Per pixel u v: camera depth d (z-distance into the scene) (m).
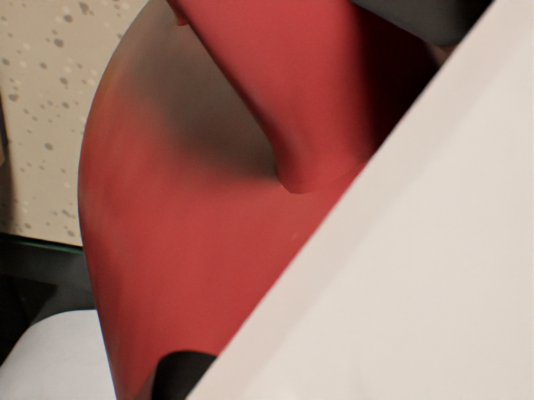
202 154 0.130
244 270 0.108
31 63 0.354
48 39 0.346
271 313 0.054
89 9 0.334
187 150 0.135
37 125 0.369
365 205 0.051
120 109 0.166
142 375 0.124
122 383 0.136
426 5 0.085
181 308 0.117
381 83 0.103
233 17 0.100
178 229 0.126
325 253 0.052
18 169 0.384
